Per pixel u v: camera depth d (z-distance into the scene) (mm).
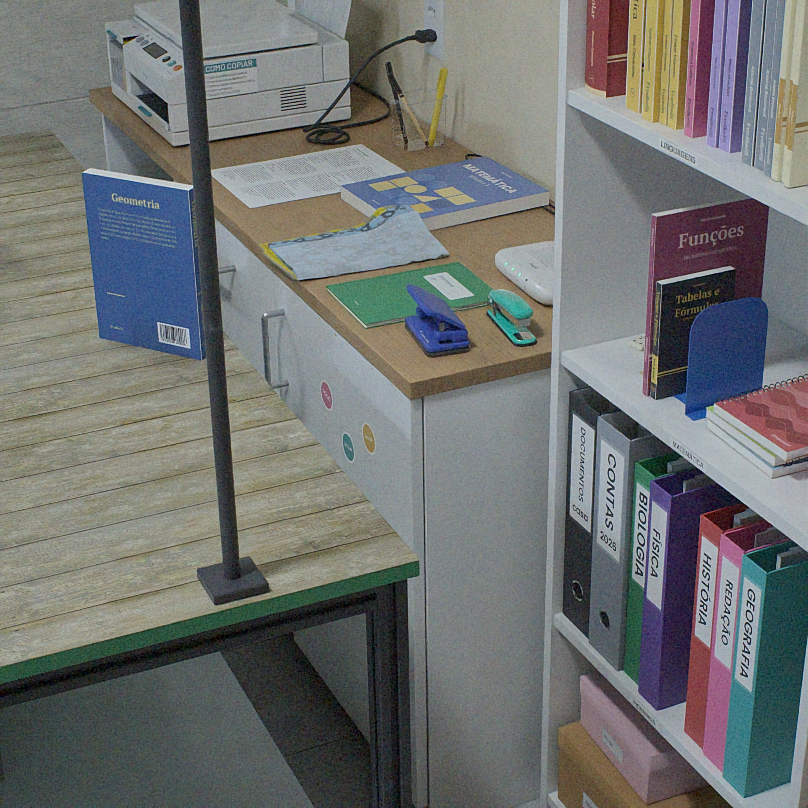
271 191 2773
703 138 1798
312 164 2893
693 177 2104
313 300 2388
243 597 1712
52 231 2668
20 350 2265
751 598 1854
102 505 1888
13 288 2460
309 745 2674
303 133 3054
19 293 2442
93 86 3487
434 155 2929
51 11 3383
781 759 1959
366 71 3330
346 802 2549
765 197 1661
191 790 2230
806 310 2146
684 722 2090
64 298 2423
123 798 2217
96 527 1845
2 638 1656
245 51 2967
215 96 2974
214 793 2223
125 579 1750
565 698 2387
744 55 1708
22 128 3455
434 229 2602
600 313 2129
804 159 1645
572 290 2094
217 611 1693
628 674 2178
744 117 1706
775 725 1929
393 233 2545
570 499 2216
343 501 1887
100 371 2201
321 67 3042
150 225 2169
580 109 1955
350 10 3339
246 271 2650
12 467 1971
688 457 1898
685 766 2231
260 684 2821
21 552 1801
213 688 2432
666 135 1809
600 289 2113
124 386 2160
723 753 1989
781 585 1834
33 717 2376
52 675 1655
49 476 1950
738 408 1885
